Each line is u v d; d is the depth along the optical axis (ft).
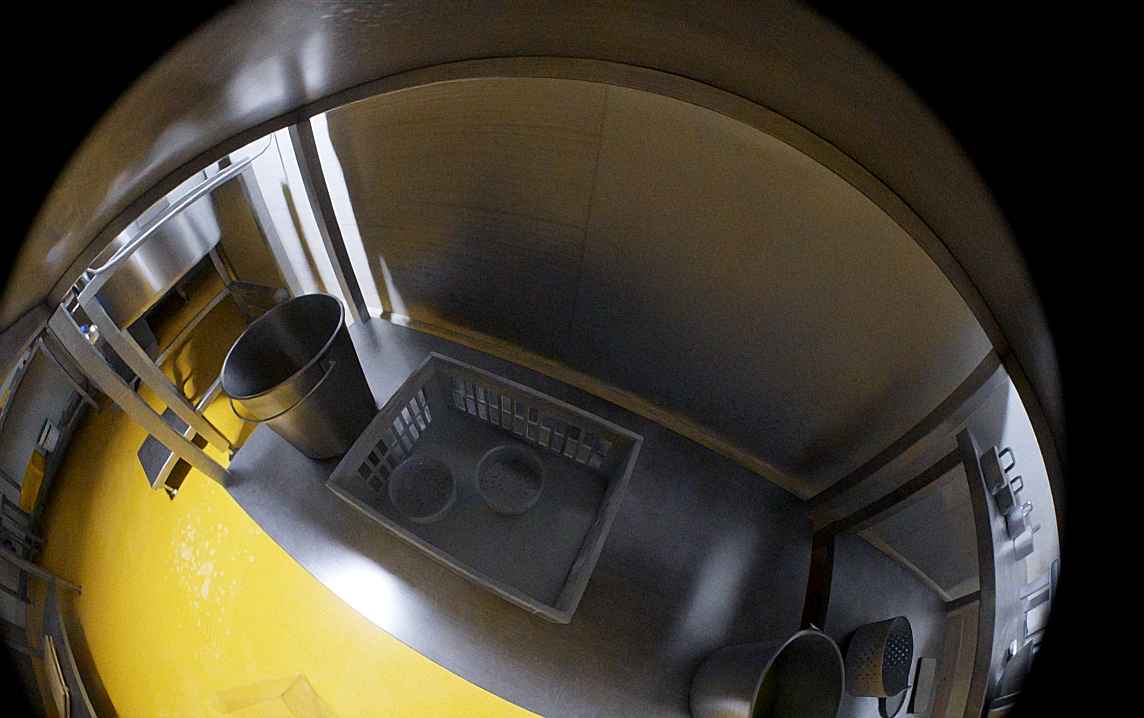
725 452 2.400
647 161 1.065
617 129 0.975
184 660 1.777
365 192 1.797
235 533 2.462
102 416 3.189
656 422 2.339
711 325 1.675
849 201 0.622
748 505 2.048
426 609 1.722
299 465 2.102
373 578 1.784
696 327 1.745
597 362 2.414
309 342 2.037
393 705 1.951
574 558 1.843
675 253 1.430
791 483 2.252
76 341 0.466
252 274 3.417
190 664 1.777
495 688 1.537
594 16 0.172
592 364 2.457
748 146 0.741
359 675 2.034
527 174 1.381
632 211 1.343
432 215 1.848
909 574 1.684
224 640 1.980
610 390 2.583
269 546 2.441
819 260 0.970
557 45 0.423
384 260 2.400
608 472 1.998
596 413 2.352
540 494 2.017
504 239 1.838
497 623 1.704
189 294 4.922
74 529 2.016
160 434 1.291
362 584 1.763
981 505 0.483
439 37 0.304
